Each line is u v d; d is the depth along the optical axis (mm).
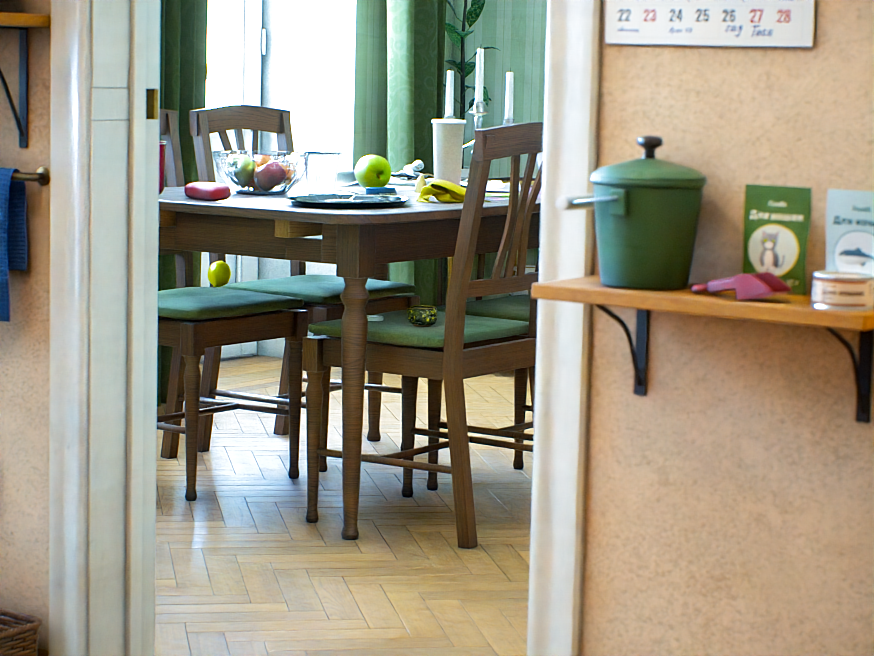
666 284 2660
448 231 5023
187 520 4979
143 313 3489
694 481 2795
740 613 2772
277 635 3996
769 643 2751
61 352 3440
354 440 4782
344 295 4743
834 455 2675
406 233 4885
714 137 2735
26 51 3438
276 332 5397
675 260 2658
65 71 3381
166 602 4218
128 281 3470
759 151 2699
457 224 5051
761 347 2721
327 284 5705
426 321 4827
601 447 2874
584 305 2854
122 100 3421
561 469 2901
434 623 4111
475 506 5221
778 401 2714
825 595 2699
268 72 7690
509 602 4288
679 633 2828
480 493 5382
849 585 2678
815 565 2704
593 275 2858
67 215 3406
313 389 4940
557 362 2890
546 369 2897
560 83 2849
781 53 2670
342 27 7508
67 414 3444
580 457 2880
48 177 3434
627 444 2850
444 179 5378
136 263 3465
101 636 3495
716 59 2723
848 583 2679
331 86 7555
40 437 3501
